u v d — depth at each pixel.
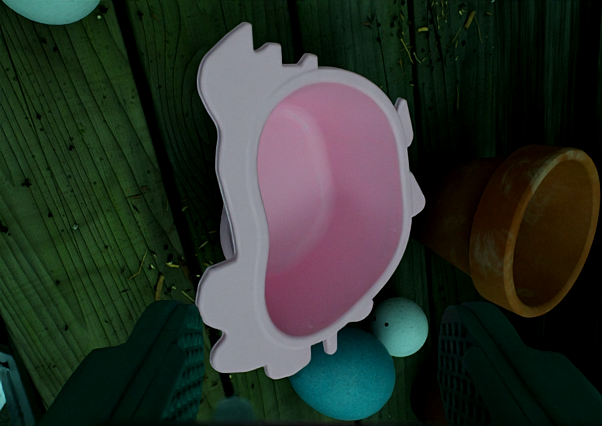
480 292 0.322
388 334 0.352
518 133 0.471
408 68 0.346
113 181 0.244
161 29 0.241
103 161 0.239
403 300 0.364
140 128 0.246
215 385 0.309
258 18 0.270
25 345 0.238
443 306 0.440
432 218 0.344
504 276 0.290
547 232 0.362
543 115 0.447
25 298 0.233
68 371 0.253
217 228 0.285
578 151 0.305
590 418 0.073
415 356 0.432
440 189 0.342
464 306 0.111
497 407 0.079
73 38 0.220
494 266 0.294
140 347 0.092
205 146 0.269
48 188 0.228
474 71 0.390
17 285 0.229
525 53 0.438
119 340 0.265
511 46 0.444
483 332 0.099
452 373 0.111
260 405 0.337
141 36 0.236
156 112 0.251
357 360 0.307
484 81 0.400
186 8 0.246
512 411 0.076
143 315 0.107
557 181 0.344
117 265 0.255
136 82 0.242
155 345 0.094
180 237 0.275
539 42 0.426
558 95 0.432
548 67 0.429
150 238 0.262
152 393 0.081
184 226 0.279
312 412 0.370
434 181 0.351
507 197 0.288
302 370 0.304
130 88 0.239
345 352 0.308
